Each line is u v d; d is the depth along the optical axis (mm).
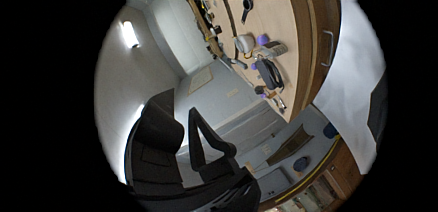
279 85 281
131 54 390
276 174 755
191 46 2241
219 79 1076
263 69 323
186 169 681
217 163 60
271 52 178
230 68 1037
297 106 336
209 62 1996
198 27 1932
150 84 809
